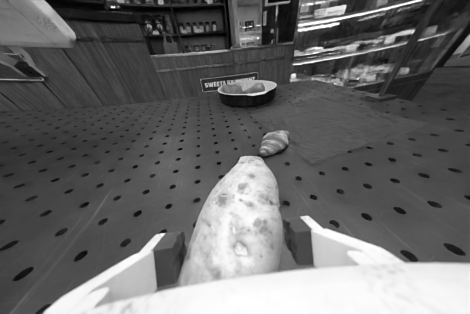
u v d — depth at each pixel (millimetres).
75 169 388
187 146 440
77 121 657
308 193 275
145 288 69
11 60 317
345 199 260
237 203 81
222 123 553
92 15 802
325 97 689
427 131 404
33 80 899
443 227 221
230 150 406
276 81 1168
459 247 204
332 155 355
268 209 82
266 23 1374
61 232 261
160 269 73
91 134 548
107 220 272
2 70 868
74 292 55
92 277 202
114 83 965
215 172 339
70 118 689
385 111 518
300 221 85
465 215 234
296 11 976
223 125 539
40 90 933
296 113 571
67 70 901
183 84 1037
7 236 262
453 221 227
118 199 310
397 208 247
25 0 260
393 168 311
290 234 82
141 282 68
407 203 249
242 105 653
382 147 367
